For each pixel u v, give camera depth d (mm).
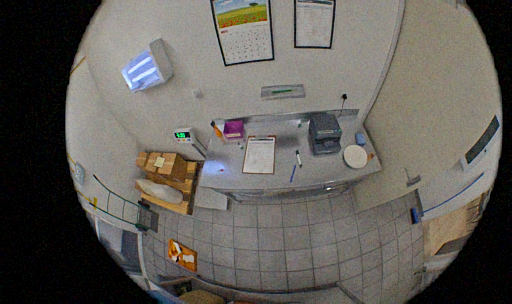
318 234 1148
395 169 781
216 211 1333
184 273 562
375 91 980
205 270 716
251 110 1088
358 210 1259
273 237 1152
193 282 450
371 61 784
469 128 167
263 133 1091
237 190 871
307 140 1030
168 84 786
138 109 894
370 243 936
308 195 1320
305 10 547
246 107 1059
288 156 945
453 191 478
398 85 737
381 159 983
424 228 742
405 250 652
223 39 633
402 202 1189
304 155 945
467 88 161
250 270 833
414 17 369
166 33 501
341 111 1107
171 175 1212
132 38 391
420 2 247
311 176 836
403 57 618
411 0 307
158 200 1164
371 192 1072
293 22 607
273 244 1091
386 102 909
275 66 815
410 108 641
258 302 422
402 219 1017
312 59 789
